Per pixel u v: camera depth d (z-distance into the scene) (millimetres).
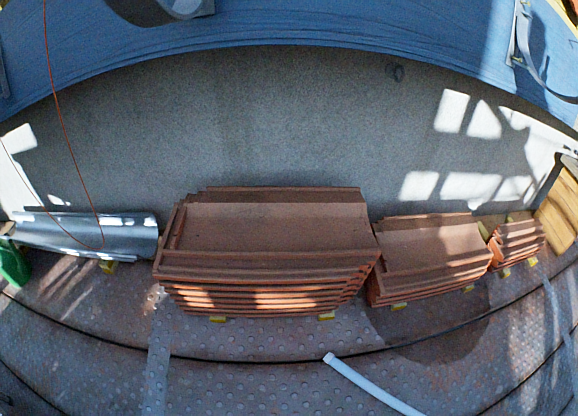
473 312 527
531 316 454
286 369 464
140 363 429
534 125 535
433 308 560
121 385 368
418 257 580
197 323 539
